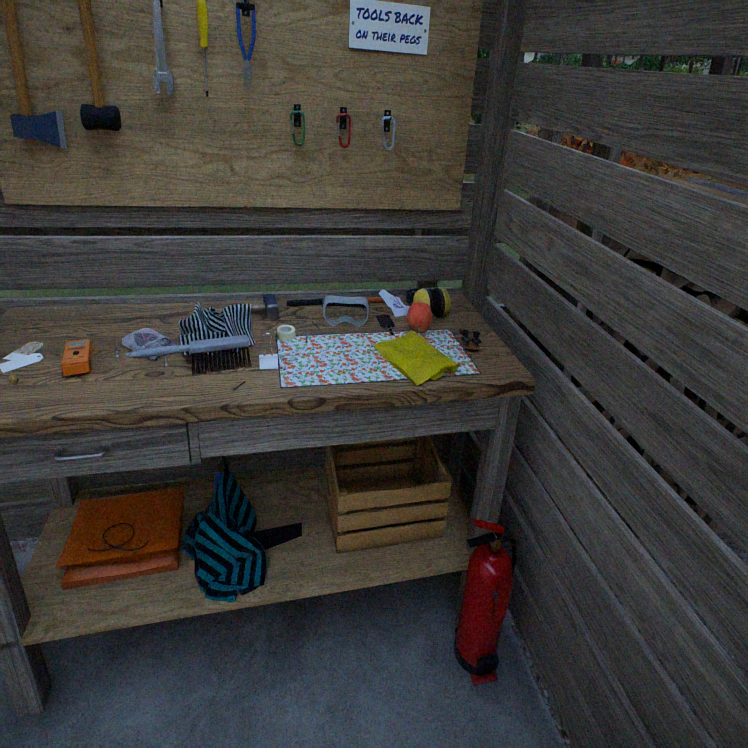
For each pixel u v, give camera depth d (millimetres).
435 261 1868
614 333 1624
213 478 1931
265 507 1832
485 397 1402
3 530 1291
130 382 1259
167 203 1549
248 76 1473
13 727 1446
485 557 1550
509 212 1695
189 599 1503
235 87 1476
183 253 1635
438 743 1496
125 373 1290
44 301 1585
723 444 934
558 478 1468
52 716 1475
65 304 1604
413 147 1671
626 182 1154
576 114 1322
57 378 1247
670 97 1023
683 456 1024
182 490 1746
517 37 1570
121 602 1476
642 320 1122
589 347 1308
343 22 1481
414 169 1700
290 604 1837
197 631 1722
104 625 1416
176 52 1407
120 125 1407
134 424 1176
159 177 1516
